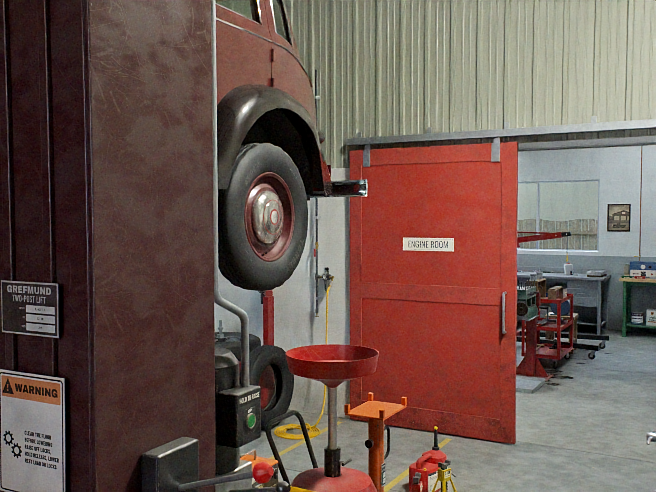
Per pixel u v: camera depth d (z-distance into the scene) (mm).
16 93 1516
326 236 6723
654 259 11508
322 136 4172
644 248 11571
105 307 1459
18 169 1523
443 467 4588
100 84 1438
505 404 5910
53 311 1469
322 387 6808
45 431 1493
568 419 6660
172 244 1629
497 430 5951
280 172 3602
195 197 1696
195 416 1712
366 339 6502
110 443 1480
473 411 6049
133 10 1513
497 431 5951
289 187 3686
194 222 1694
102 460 1462
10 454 1547
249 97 3254
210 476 1767
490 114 5967
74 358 1466
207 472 1757
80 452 1467
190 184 1679
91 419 1449
